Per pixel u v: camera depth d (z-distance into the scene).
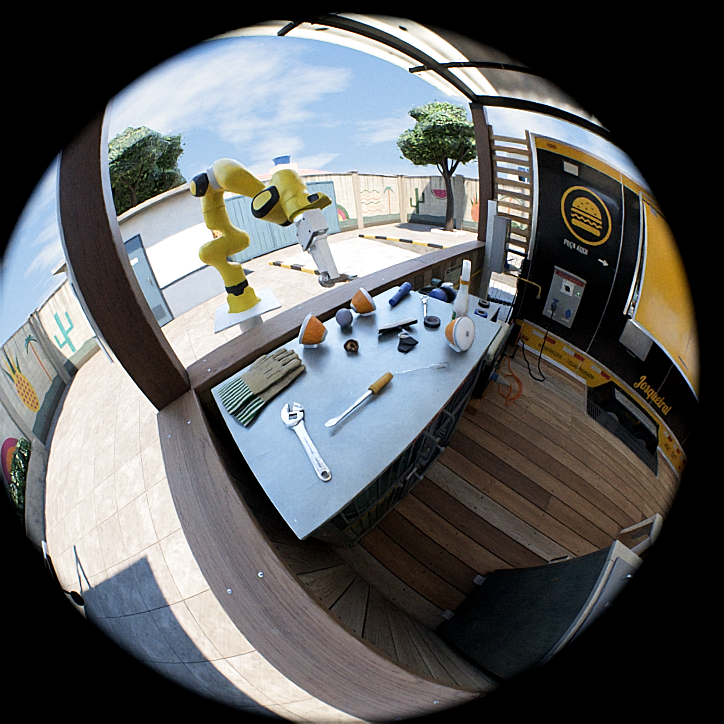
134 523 0.963
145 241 2.681
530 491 0.958
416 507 1.100
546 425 1.262
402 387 0.526
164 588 0.620
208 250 0.767
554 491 0.881
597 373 1.249
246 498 0.445
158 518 1.052
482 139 0.964
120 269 0.306
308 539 0.688
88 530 0.693
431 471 1.252
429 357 0.592
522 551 0.693
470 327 0.557
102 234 0.223
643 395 0.675
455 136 3.698
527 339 1.891
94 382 2.720
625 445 0.746
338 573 0.563
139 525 0.964
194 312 3.914
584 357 1.354
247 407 0.513
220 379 0.645
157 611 0.425
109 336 0.348
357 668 0.096
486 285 1.777
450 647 0.282
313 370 0.610
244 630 0.147
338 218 7.865
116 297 0.328
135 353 0.422
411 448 0.594
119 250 0.295
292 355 0.622
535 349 1.866
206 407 0.673
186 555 0.877
